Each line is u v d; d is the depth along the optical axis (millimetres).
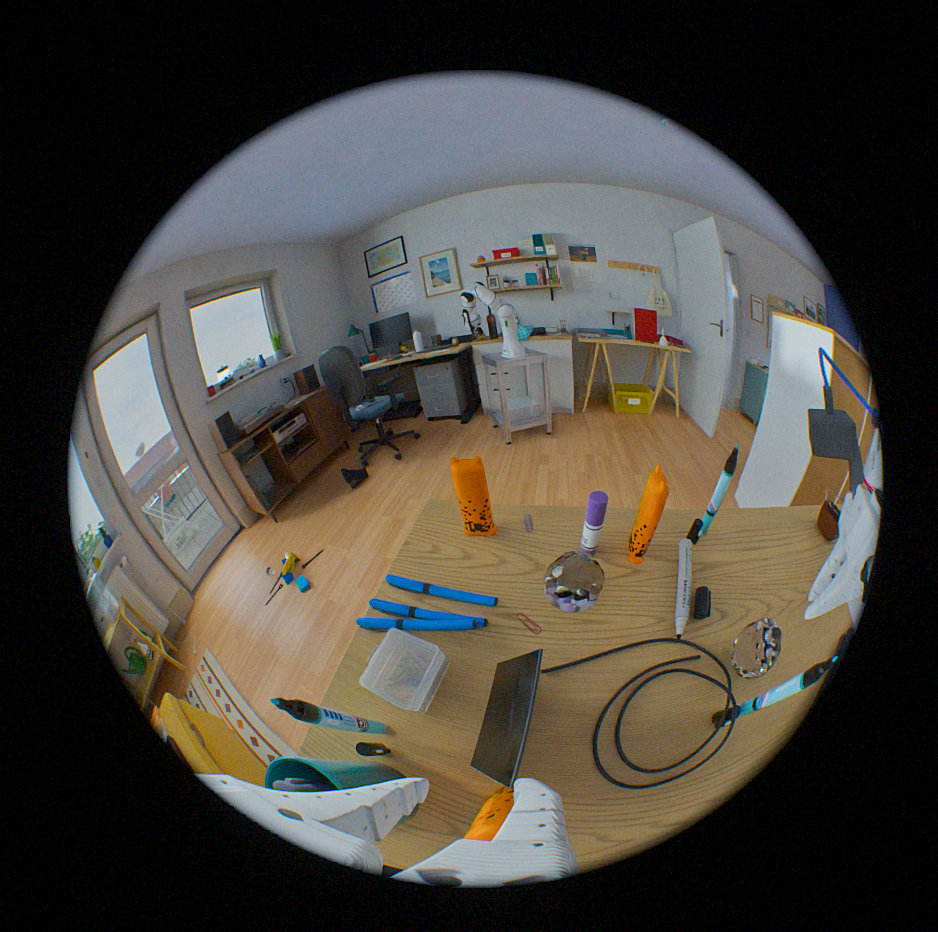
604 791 68
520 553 303
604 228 1464
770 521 215
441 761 120
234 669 647
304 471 1890
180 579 937
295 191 621
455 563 306
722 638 141
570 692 161
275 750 357
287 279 1597
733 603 163
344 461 2293
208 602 986
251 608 1001
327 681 718
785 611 108
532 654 150
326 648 852
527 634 219
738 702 74
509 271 2064
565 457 1766
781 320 385
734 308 1392
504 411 1860
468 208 1646
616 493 1387
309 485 2048
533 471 1693
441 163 886
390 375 3145
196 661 576
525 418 2011
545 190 1334
